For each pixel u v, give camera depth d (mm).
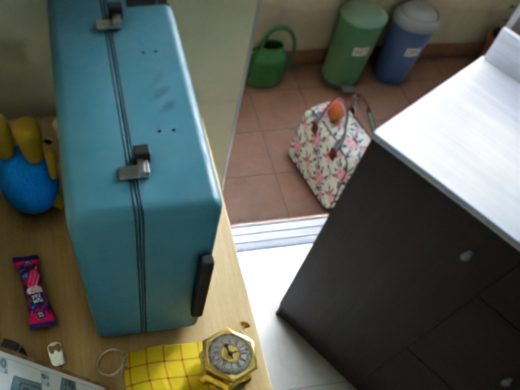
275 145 2135
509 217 891
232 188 2031
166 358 891
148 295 751
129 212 565
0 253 976
